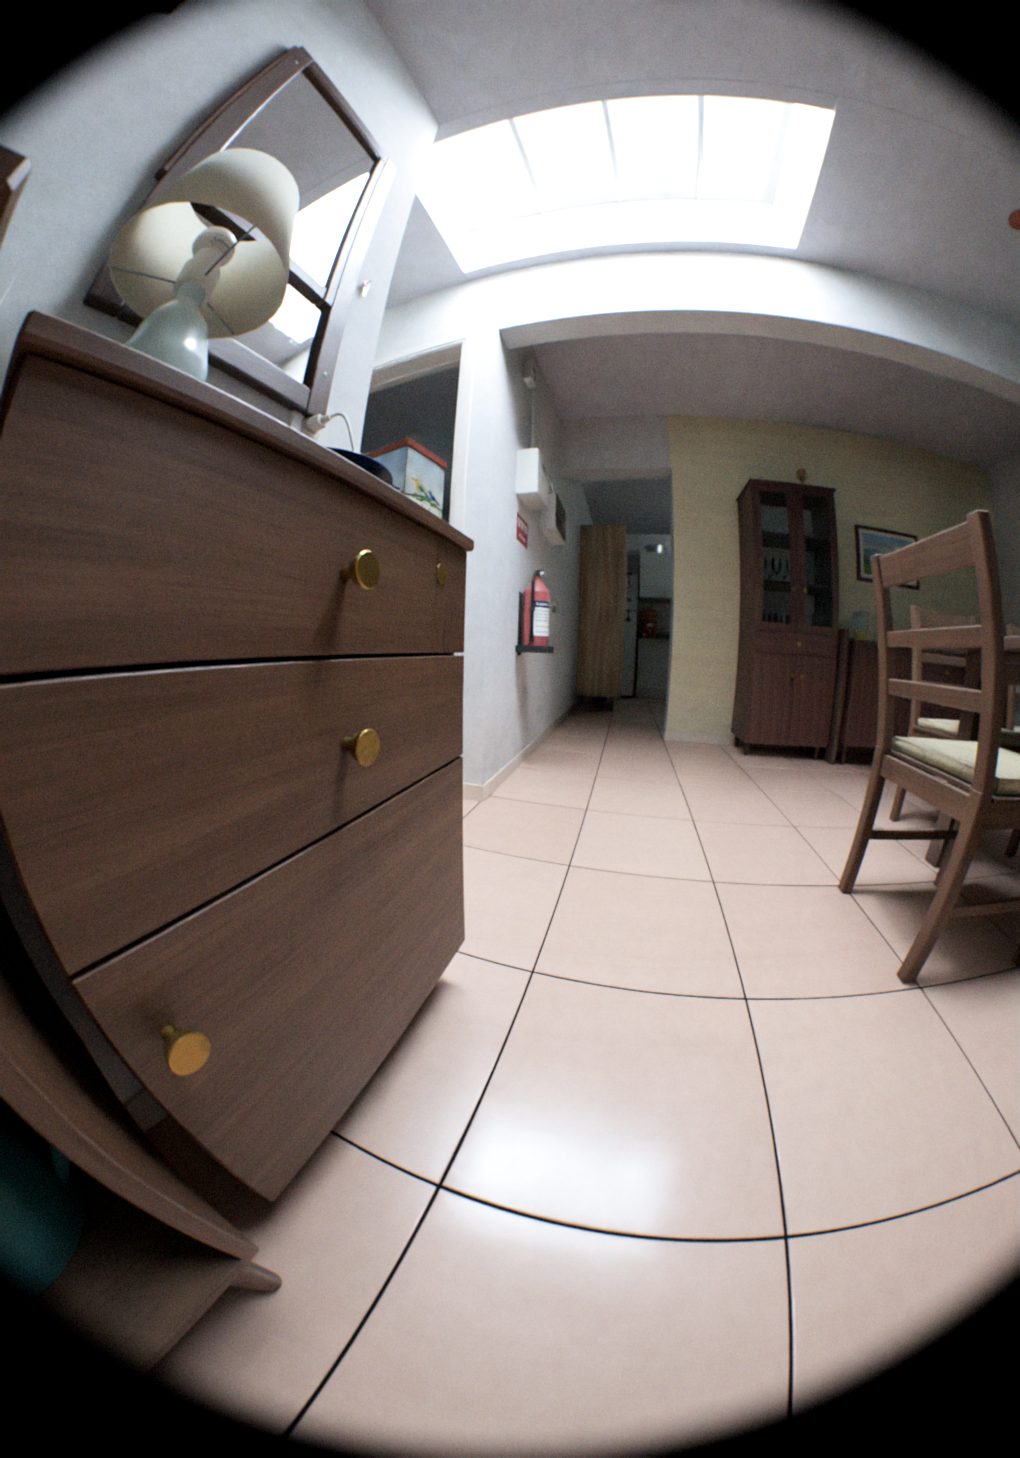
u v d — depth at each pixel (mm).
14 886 153
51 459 75
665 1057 418
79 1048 128
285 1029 214
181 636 162
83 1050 137
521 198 937
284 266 176
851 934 591
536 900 878
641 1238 151
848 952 541
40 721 91
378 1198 201
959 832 382
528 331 1250
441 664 467
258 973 201
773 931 673
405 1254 136
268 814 227
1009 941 335
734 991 529
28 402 55
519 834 1240
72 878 98
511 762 1861
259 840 218
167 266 150
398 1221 176
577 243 993
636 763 2084
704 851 1085
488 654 1478
